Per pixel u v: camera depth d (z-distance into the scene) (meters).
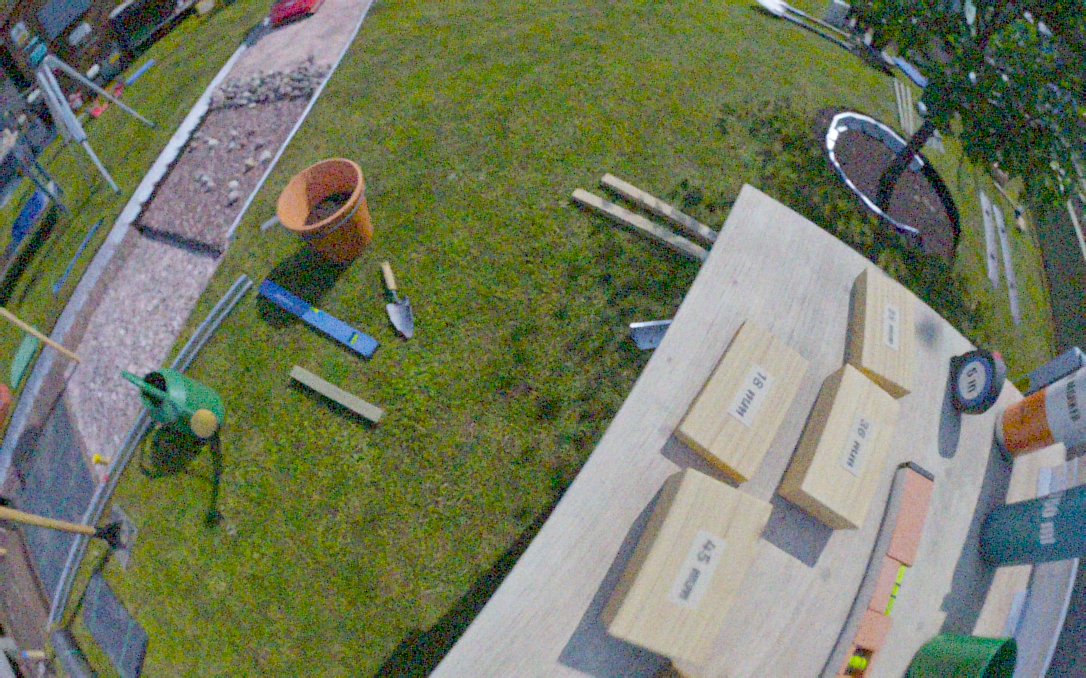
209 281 1.408
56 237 1.668
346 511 1.064
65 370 1.428
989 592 0.213
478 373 1.240
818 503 0.253
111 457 1.248
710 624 0.214
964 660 0.145
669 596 0.224
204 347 1.282
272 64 2.289
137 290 1.556
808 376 0.328
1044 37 1.828
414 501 1.081
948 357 0.330
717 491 0.251
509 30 2.109
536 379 1.231
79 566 0.854
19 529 1.081
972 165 1.779
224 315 1.315
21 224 1.403
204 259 1.684
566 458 1.129
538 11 2.238
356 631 0.918
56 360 1.353
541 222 1.461
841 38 2.372
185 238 1.693
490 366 1.249
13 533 0.997
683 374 0.332
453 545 1.035
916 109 2.010
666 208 1.458
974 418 0.298
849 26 2.502
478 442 1.155
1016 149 0.641
